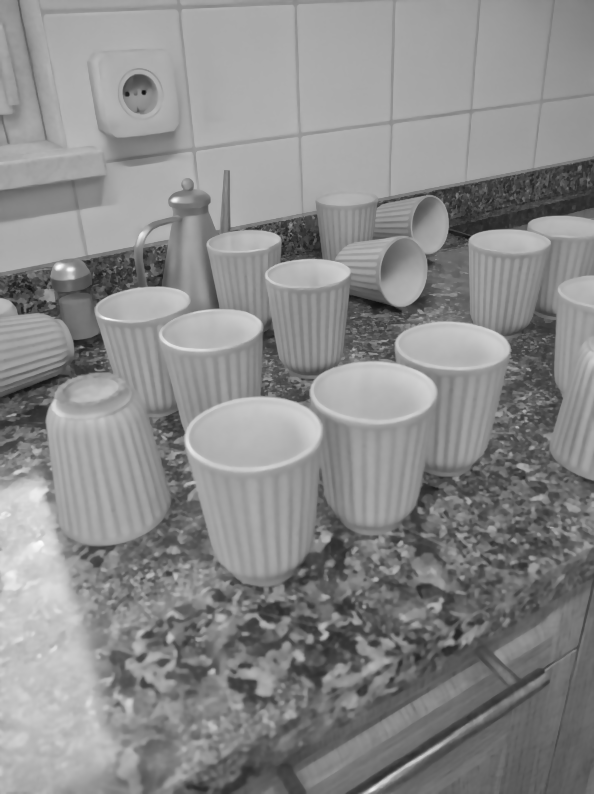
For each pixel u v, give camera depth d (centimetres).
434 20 93.0
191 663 35.3
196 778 30.4
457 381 43.0
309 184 93.0
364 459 39.0
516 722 56.1
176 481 49.2
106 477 41.5
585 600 53.6
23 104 79.0
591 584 53.0
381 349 66.9
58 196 76.9
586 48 109.4
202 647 36.2
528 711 56.5
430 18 92.5
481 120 104.1
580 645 56.9
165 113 75.6
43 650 36.4
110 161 78.3
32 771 30.5
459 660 47.2
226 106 82.8
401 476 40.0
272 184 90.1
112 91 71.9
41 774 30.4
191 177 84.0
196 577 40.7
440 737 41.7
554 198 115.2
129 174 80.0
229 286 67.6
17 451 53.5
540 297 70.1
